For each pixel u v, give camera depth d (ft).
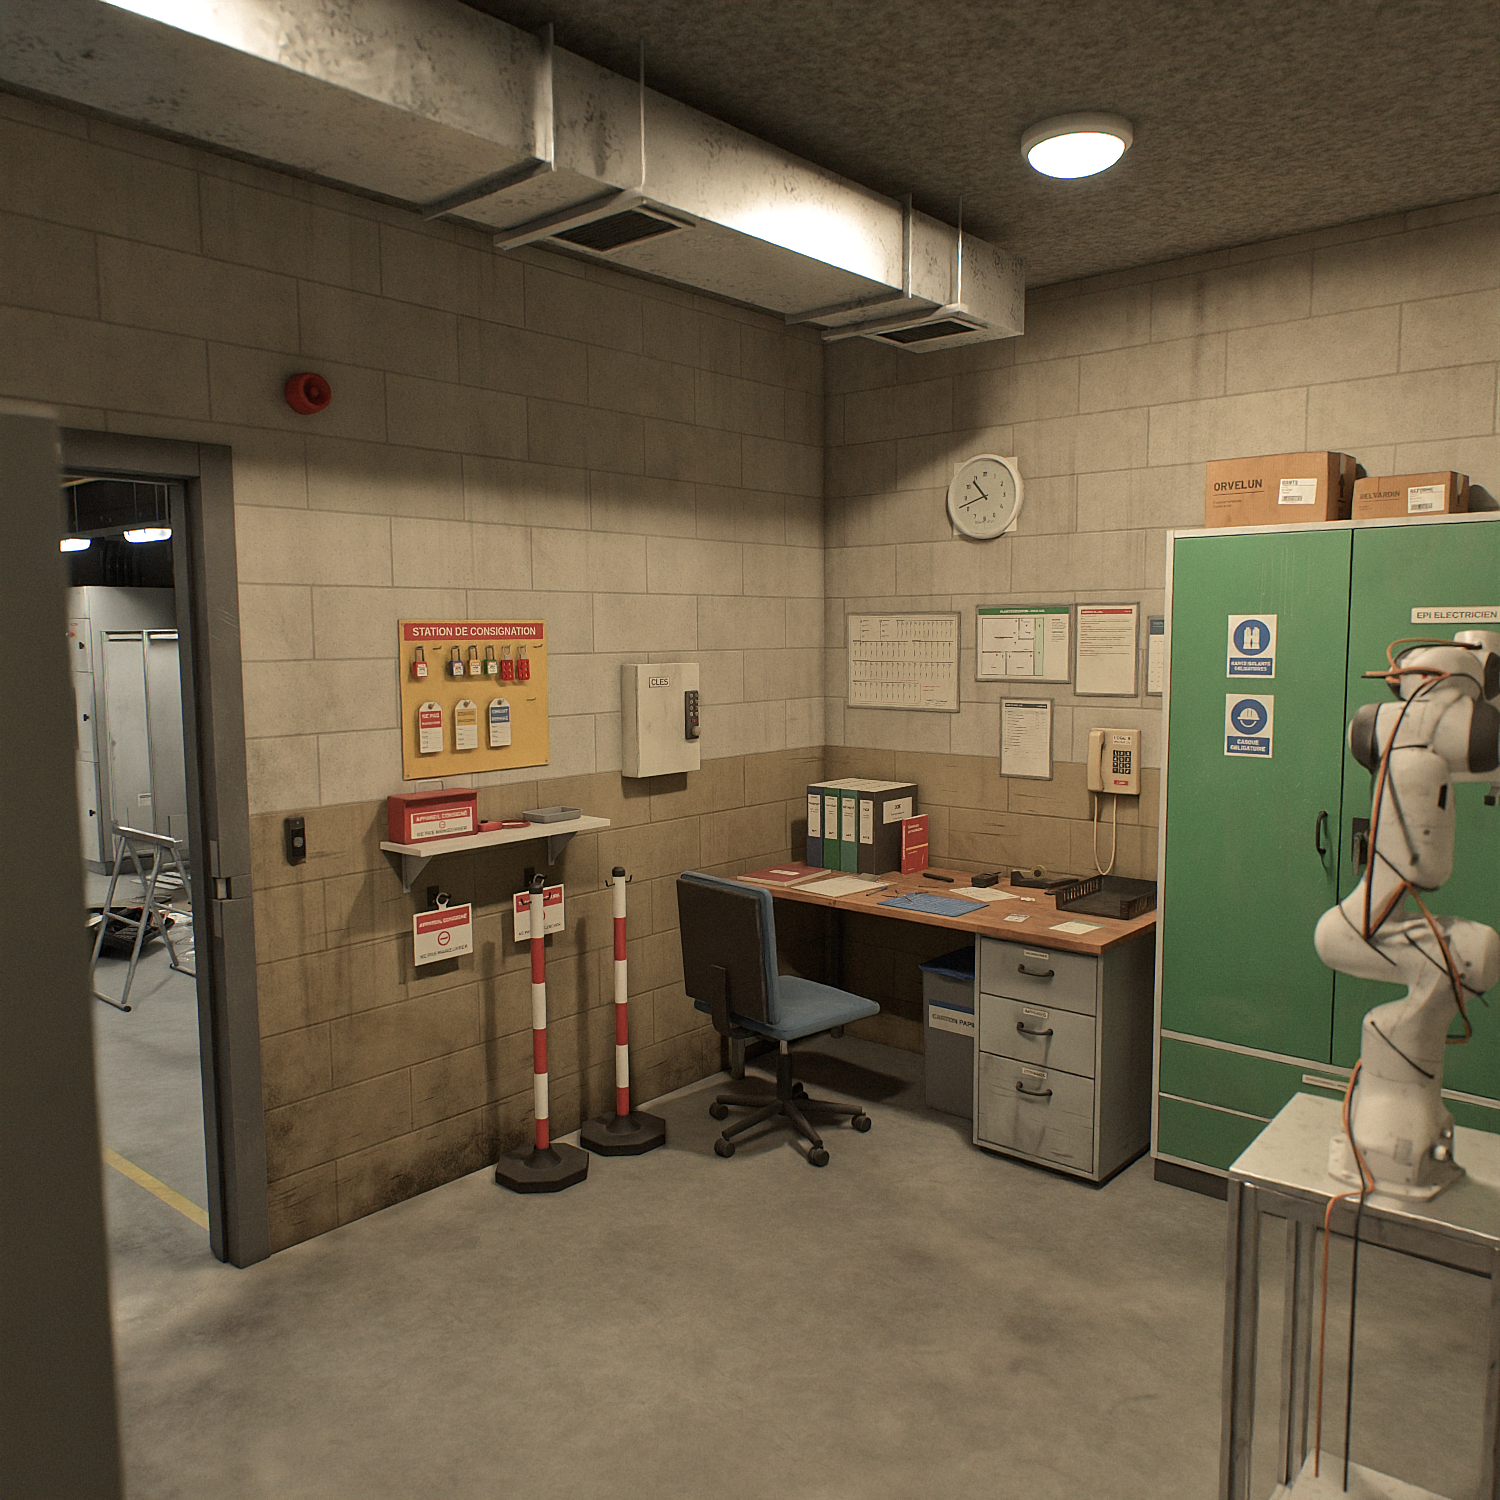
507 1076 12.781
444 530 11.798
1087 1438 8.352
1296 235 12.160
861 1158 12.797
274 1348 9.465
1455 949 5.856
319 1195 11.214
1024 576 14.399
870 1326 9.711
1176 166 10.322
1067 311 13.789
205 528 10.020
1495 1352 5.467
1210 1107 11.743
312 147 7.383
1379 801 5.895
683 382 14.116
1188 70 8.544
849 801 15.108
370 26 6.676
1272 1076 11.334
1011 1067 12.537
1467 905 10.173
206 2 6.011
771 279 10.225
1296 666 10.907
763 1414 8.630
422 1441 8.366
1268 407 12.462
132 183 9.473
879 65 8.438
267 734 10.570
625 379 13.439
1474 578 9.951
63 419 9.205
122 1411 8.710
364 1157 11.547
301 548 10.703
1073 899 13.432
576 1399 8.812
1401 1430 8.414
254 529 10.373
